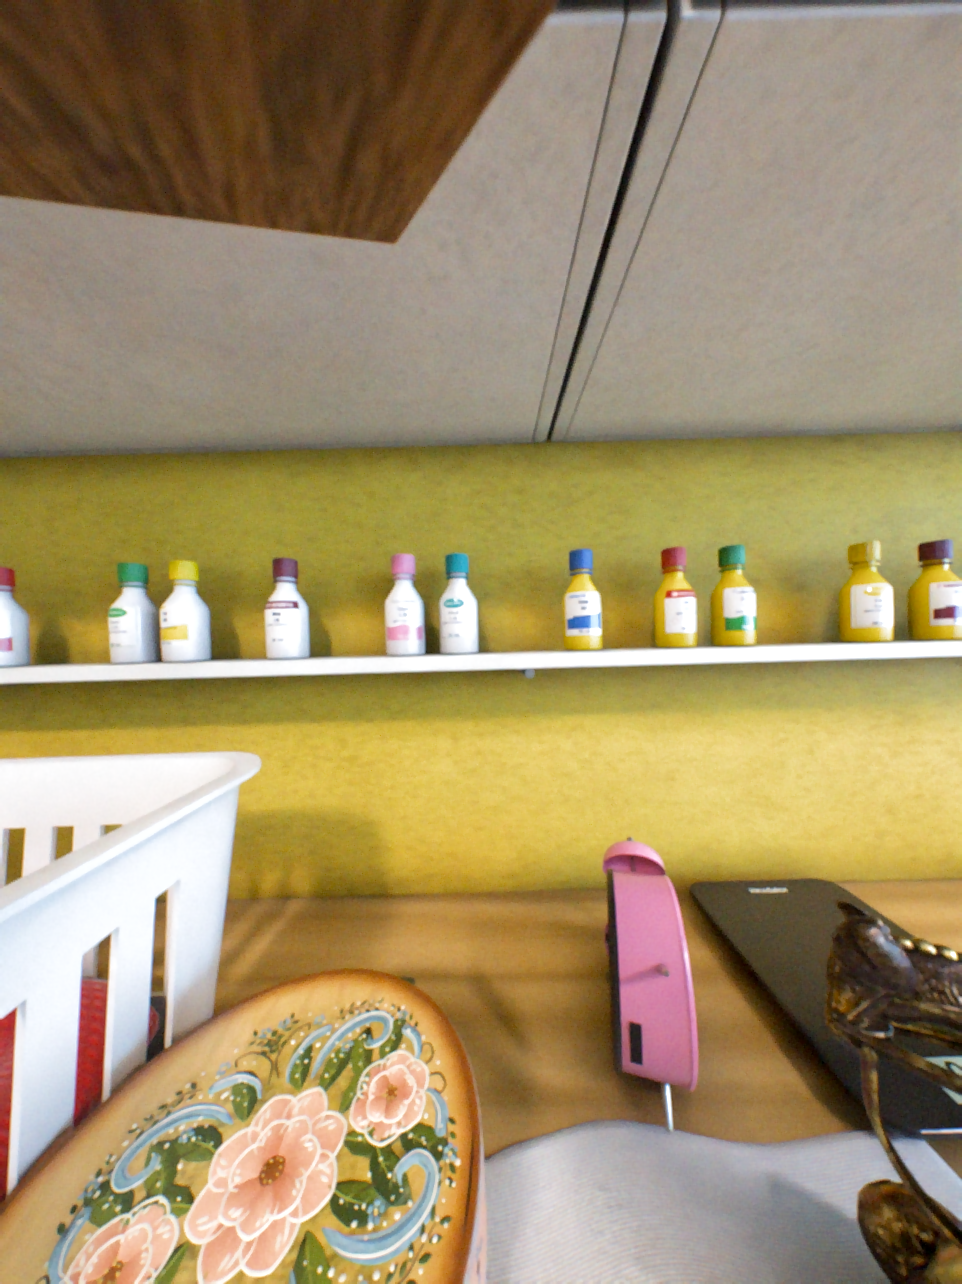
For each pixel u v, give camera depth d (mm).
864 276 246
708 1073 254
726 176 191
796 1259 177
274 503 442
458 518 442
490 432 417
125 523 442
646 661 348
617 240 220
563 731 445
